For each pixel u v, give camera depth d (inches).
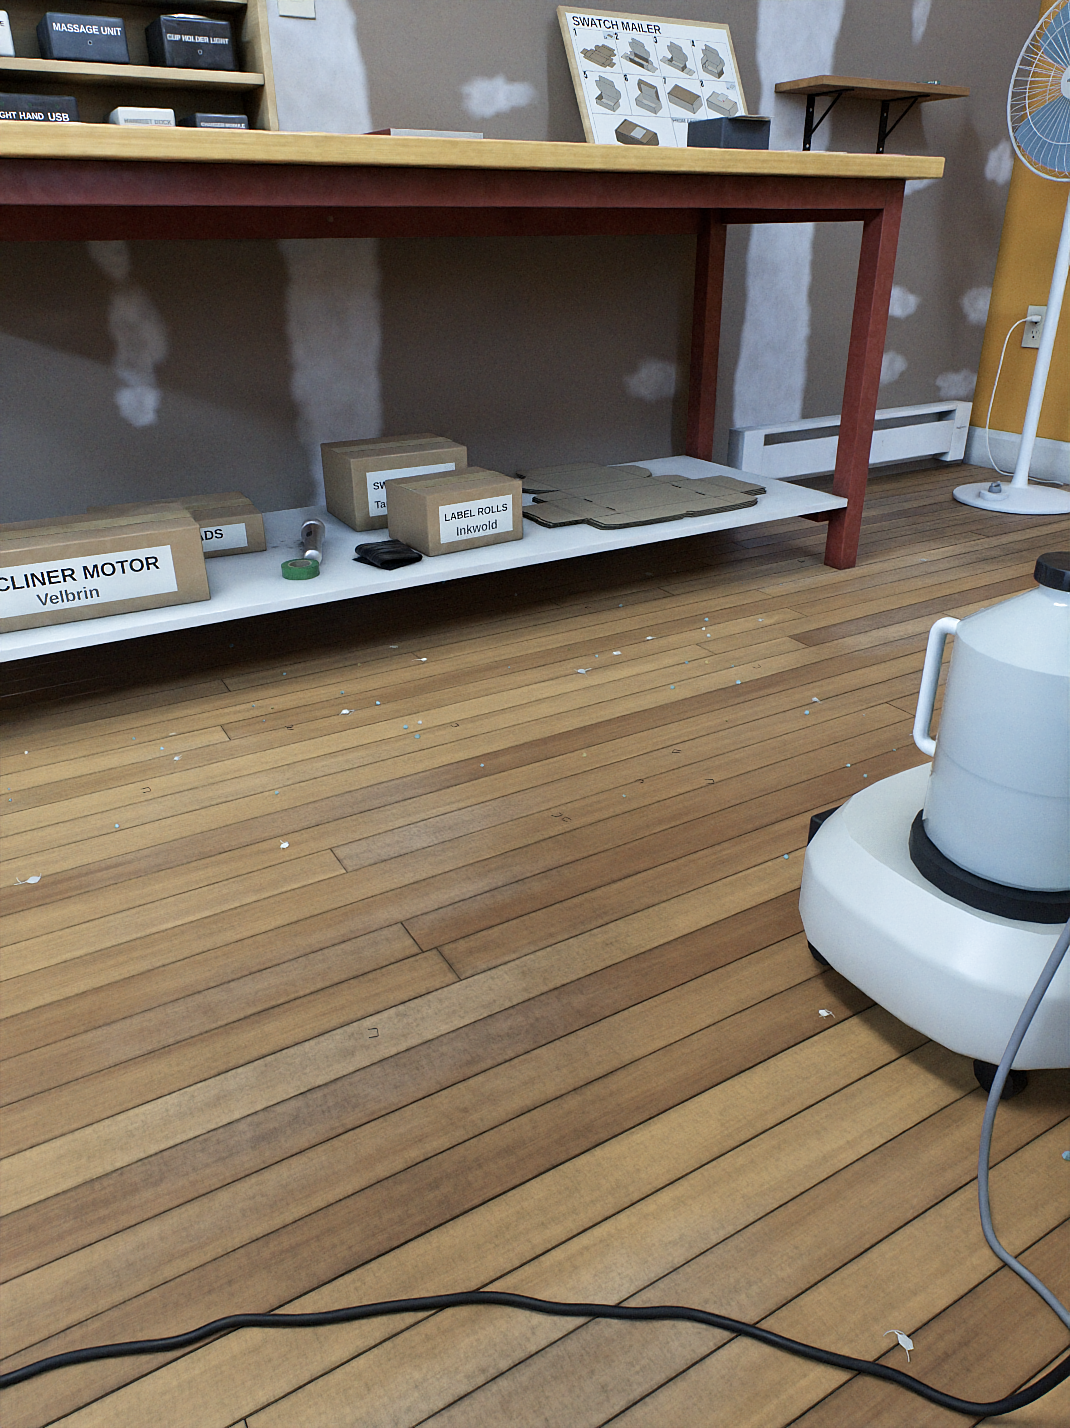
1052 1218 29.42
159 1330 26.66
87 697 63.83
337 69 74.40
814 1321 26.71
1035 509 102.24
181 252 73.55
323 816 50.36
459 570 67.12
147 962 40.29
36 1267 28.34
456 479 71.93
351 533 75.25
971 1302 27.14
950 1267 28.06
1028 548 91.69
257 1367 25.76
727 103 86.40
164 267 73.34
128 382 74.89
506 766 54.93
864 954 34.63
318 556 67.46
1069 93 91.02
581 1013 37.38
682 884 44.77
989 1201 29.96
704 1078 34.44
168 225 69.67
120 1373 25.66
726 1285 27.65
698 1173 30.96
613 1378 25.43
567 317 91.34
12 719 60.99
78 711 61.94
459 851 47.35
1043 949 30.77
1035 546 92.25
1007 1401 24.00
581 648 70.55
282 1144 32.11
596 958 40.23
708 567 87.46
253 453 81.46
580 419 95.95
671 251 94.35
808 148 97.76
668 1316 26.69
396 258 81.61
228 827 49.50
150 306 73.80
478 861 46.63
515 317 88.76
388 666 67.95
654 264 93.93
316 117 74.85
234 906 43.63
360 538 73.97
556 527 76.20
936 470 122.23
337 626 75.06
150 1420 24.63
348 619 76.42
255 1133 32.52
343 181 54.59
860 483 83.66
